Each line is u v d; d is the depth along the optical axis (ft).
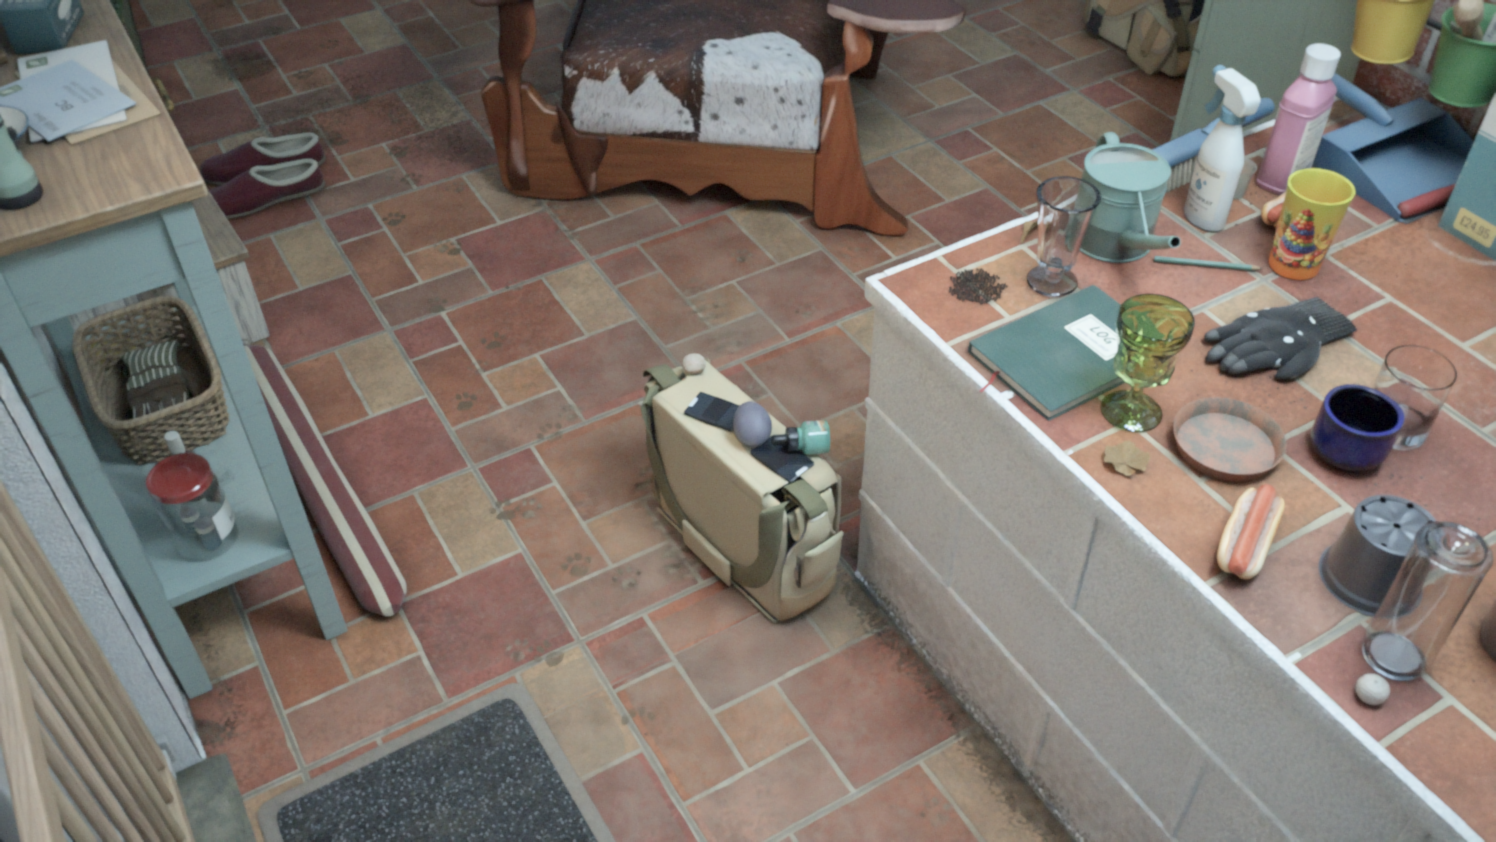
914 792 6.202
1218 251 5.862
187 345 7.488
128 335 7.233
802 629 6.893
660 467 7.124
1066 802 5.996
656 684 6.655
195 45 11.510
